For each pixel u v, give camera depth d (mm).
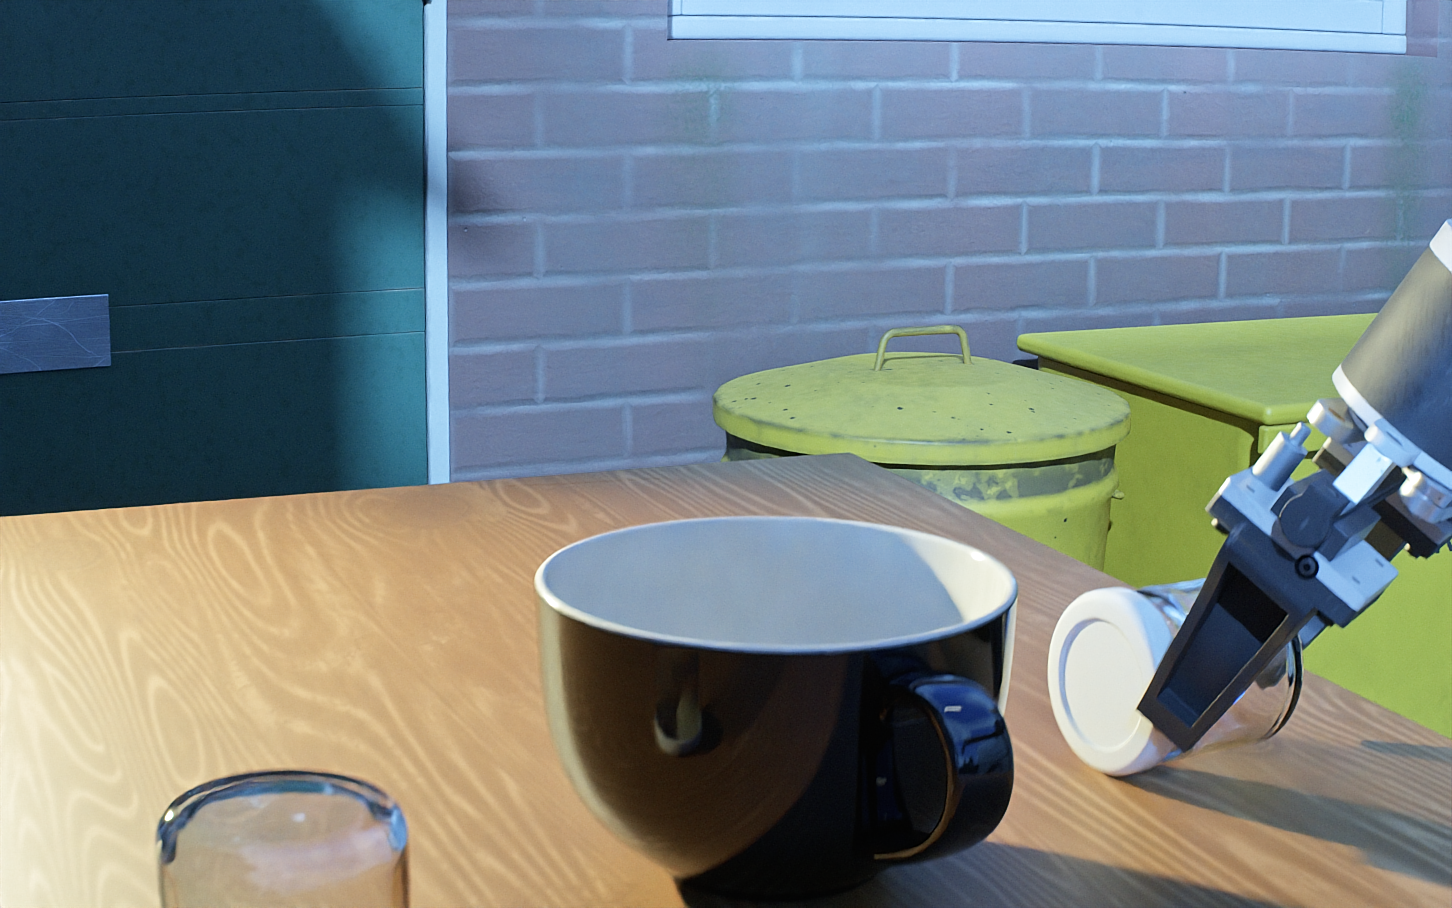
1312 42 2991
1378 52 3048
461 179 2438
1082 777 598
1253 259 2931
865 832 486
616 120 2502
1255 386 2371
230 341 2365
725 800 478
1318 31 2996
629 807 493
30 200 2240
